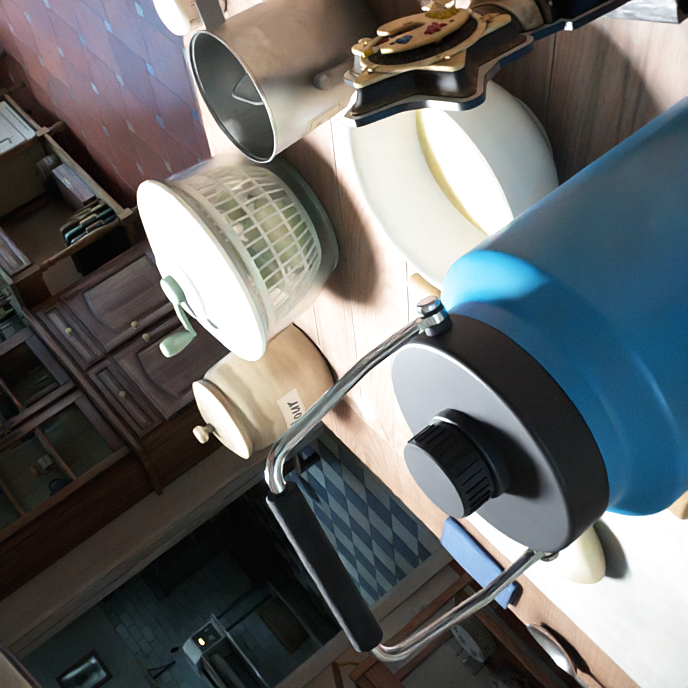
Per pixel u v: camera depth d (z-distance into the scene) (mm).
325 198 1159
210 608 8380
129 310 4939
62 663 8206
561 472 410
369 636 440
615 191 457
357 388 1446
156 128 4494
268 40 820
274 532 7808
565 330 422
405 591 4343
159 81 4118
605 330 412
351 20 848
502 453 440
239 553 8165
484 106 697
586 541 1052
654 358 410
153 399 4593
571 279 422
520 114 711
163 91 4146
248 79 933
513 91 765
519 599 1401
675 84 630
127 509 4708
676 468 428
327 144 1075
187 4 1046
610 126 700
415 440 453
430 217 862
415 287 1016
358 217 1116
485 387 416
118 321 4901
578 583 1109
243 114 930
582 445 414
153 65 4066
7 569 4370
